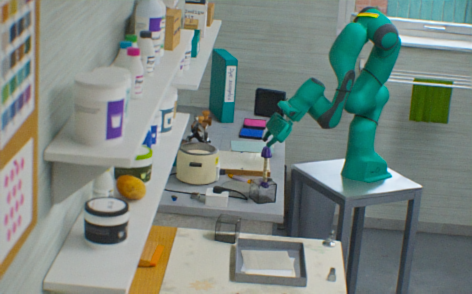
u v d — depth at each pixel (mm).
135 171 2768
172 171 4160
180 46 3179
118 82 2129
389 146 6001
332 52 3878
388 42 3809
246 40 5844
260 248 3558
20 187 1859
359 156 4102
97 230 2361
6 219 1773
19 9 1742
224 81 4820
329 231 5888
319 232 5832
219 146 4530
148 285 3215
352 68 3881
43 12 1993
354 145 4098
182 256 3450
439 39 5943
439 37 5982
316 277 3366
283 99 4992
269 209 3826
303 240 3664
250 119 4936
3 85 1681
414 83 5477
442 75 5730
